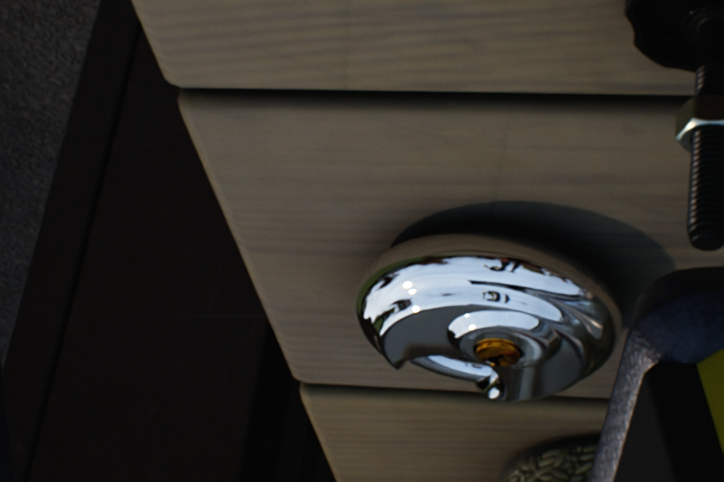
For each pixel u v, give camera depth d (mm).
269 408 772
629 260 473
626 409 103
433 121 432
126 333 777
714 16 367
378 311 473
